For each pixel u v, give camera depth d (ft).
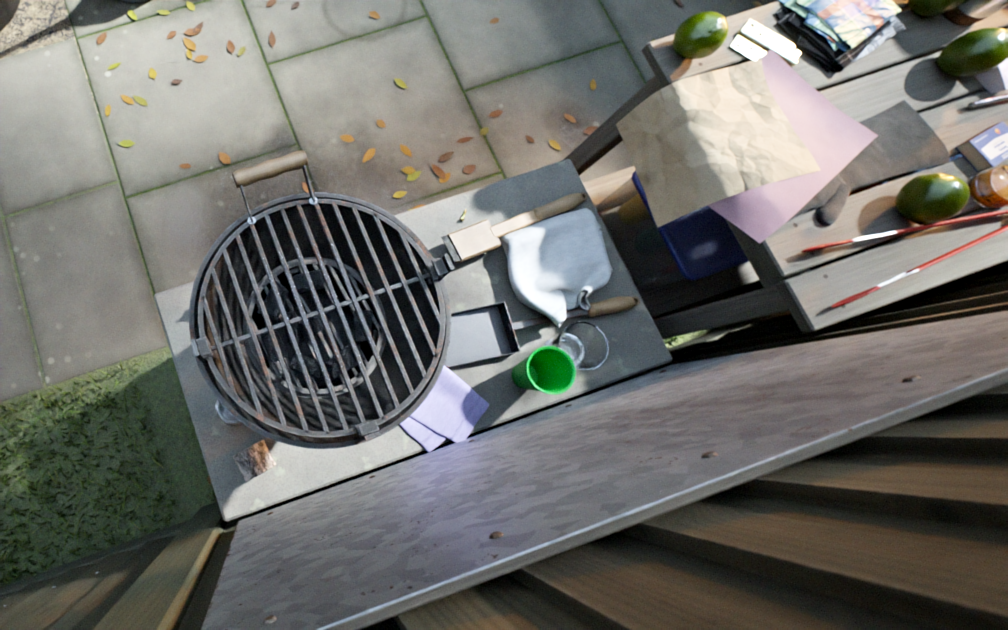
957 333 1.748
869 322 2.992
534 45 5.811
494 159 5.534
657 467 1.462
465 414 3.327
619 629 0.937
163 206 5.432
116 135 5.606
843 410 1.396
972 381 1.283
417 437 3.316
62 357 5.105
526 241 3.455
